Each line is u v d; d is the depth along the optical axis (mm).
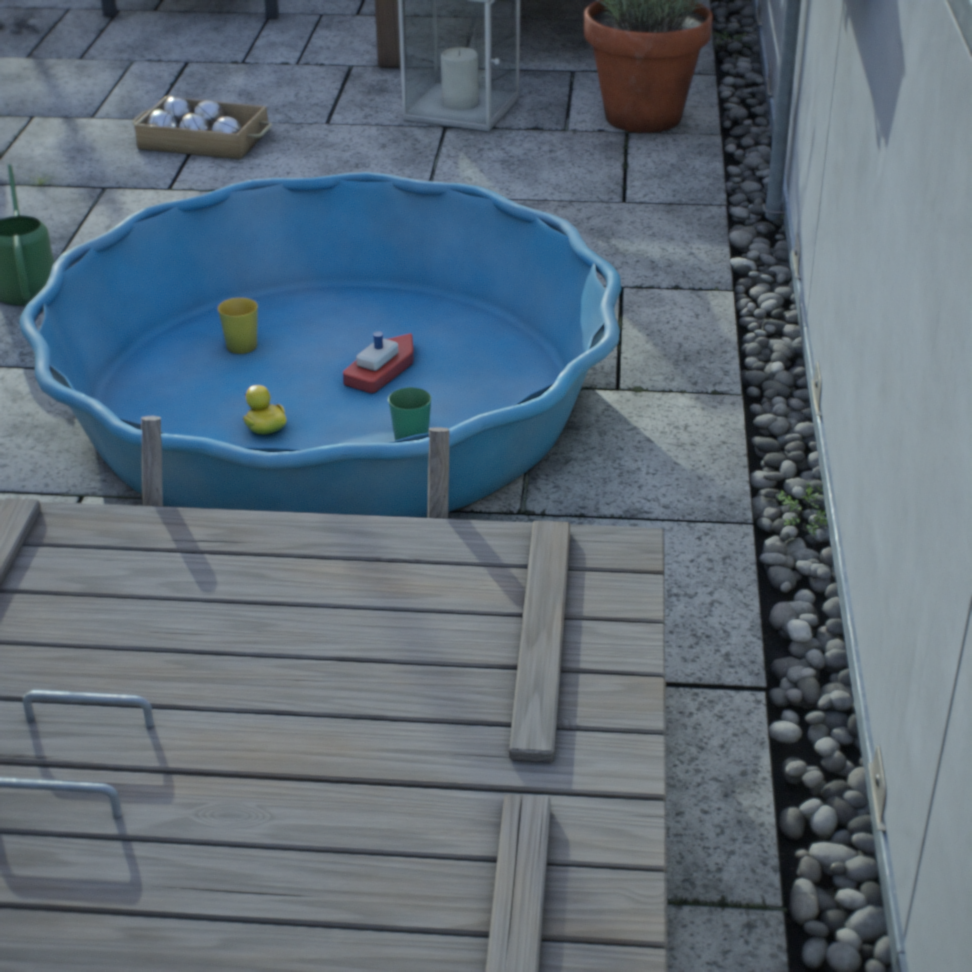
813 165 3045
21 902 1688
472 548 2180
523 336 3165
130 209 3661
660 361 3097
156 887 1703
